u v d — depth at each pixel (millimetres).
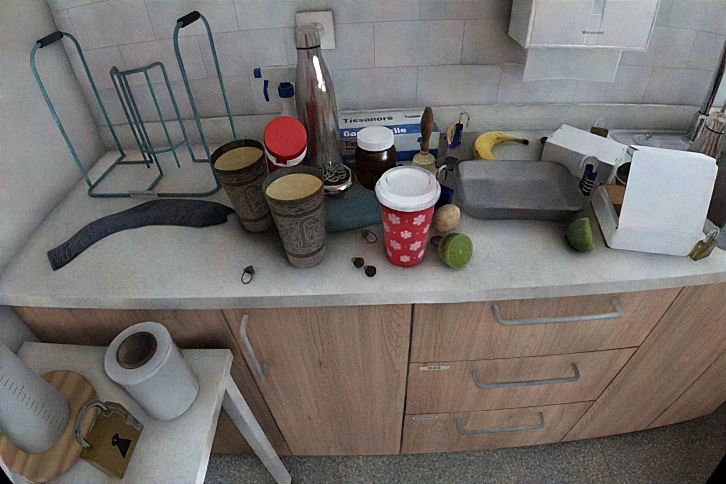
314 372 765
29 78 709
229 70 860
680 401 944
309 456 1184
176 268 628
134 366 493
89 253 666
